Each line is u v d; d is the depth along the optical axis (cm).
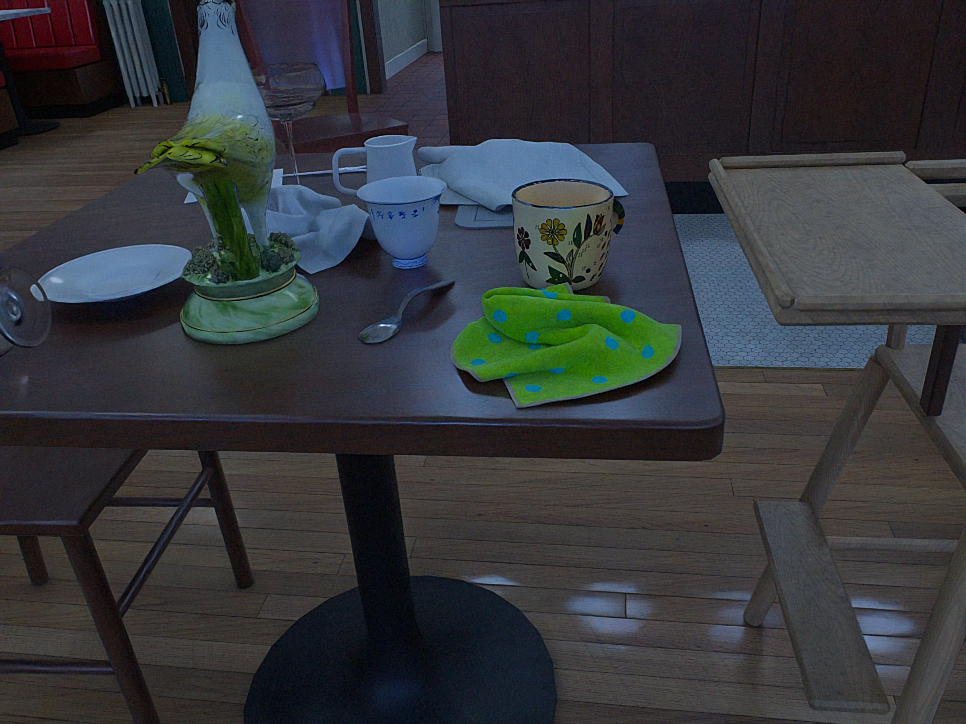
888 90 284.3
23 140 528.9
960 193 88.5
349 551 154.8
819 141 295.9
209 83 65.5
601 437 53.3
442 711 116.7
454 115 311.2
